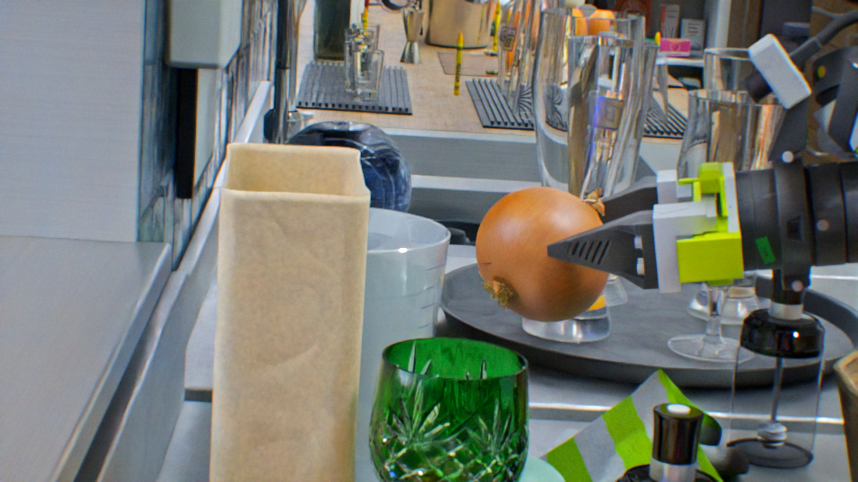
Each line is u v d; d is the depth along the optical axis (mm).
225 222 753
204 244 1349
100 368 788
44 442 690
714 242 893
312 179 871
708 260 896
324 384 770
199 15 1100
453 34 3196
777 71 945
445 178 1947
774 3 6732
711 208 932
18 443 687
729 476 1059
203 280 1356
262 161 867
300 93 2490
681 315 1415
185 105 1209
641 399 1015
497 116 2361
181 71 1204
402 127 2277
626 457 999
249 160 867
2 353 801
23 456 673
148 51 1037
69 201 1023
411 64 2933
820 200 949
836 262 964
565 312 986
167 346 1004
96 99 1010
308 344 767
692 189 1074
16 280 928
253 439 774
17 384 758
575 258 955
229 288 758
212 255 1432
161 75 1114
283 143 1749
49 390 753
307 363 769
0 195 1021
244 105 1964
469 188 1901
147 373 908
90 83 1008
